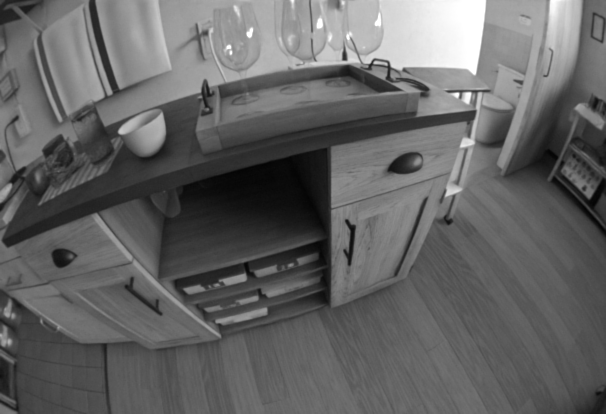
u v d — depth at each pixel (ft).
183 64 1.930
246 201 2.475
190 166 1.160
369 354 2.838
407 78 1.965
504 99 6.151
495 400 1.887
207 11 1.684
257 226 2.218
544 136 5.121
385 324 3.151
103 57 1.384
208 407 2.233
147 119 1.315
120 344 2.733
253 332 3.157
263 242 2.079
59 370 1.879
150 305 1.654
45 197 1.076
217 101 1.493
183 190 2.673
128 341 2.657
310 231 2.147
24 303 1.392
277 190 2.576
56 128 1.611
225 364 2.761
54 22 0.931
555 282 2.991
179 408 2.141
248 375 2.658
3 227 0.880
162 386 2.355
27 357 1.627
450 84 2.566
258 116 1.199
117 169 1.221
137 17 1.308
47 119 1.485
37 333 2.233
